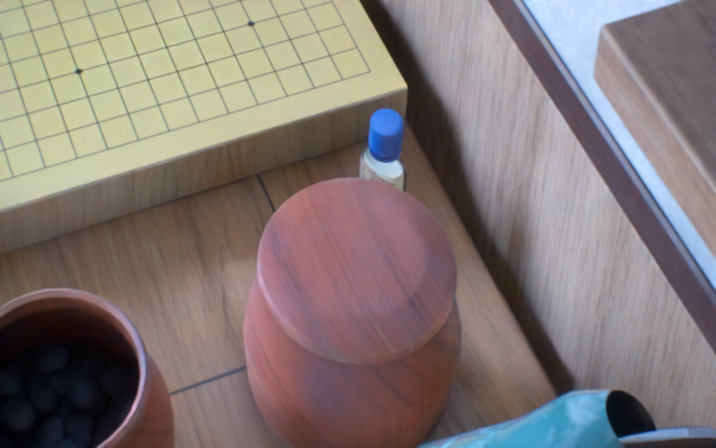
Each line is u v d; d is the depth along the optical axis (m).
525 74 0.968
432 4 1.080
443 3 1.063
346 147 1.087
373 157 1.019
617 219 0.893
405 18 1.128
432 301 0.870
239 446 0.918
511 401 0.953
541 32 0.940
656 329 0.874
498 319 0.995
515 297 1.038
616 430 0.612
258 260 0.886
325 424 0.867
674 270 0.842
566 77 0.917
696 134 0.460
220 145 1.035
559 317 0.983
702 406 0.843
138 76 1.071
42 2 1.115
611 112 0.883
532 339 1.025
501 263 1.049
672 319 0.856
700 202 0.454
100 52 1.085
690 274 0.828
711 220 0.450
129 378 0.880
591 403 0.577
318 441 0.876
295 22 1.120
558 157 0.947
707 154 0.454
